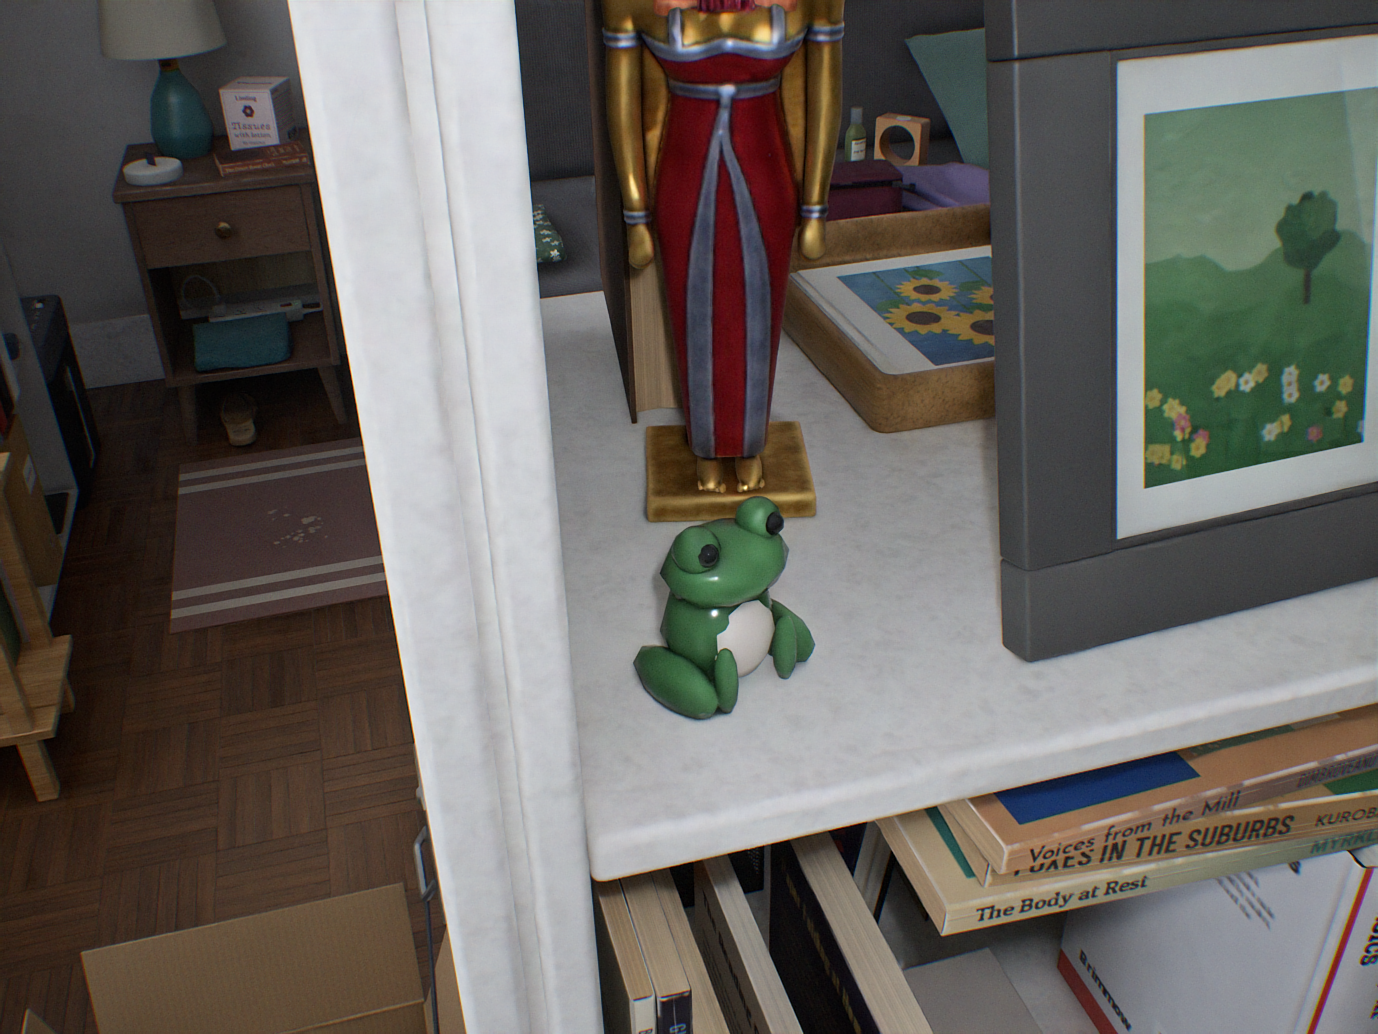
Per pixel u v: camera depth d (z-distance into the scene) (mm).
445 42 231
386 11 226
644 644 417
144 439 2915
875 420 531
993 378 533
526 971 362
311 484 2713
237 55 2889
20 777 1977
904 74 3009
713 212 434
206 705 2114
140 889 1781
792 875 545
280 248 2707
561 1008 367
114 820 1894
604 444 533
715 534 376
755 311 453
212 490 2701
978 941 750
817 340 580
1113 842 429
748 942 504
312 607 2335
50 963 1675
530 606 296
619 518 483
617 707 391
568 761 322
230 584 2402
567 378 587
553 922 349
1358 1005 517
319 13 222
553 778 323
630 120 426
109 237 3007
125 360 3142
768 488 478
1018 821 421
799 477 485
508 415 270
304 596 2364
